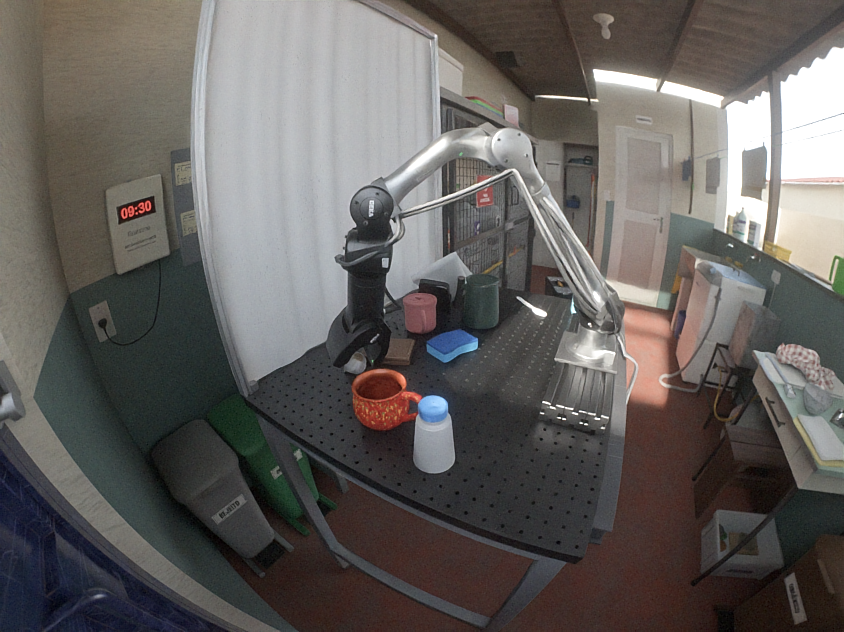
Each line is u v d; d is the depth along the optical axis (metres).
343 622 0.720
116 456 0.366
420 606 0.806
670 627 0.493
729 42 0.842
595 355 0.581
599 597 0.728
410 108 0.869
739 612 0.375
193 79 0.319
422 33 0.789
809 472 0.326
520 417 0.525
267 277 0.604
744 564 0.497
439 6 1.554
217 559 0.679
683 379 1.827
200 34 0.275
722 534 0.703
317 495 1.222
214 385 1.073
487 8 1.540
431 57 0.871
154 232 0.674
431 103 0.965
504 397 0.578
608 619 0.627
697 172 2.327
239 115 0.439
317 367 0.681
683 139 2.268
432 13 1.532
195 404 0.996
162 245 0.710
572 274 0.441
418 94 0.890
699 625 0.443
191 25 0.532
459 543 1.067
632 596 0.682
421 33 0.795
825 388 0.459
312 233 0.688
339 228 0.764
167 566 0.252
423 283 0.827
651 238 2.998
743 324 1.231
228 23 0.318
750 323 1.142
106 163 0.514
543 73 2.911
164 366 0.865
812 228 2.948
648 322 2.820
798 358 0.603
